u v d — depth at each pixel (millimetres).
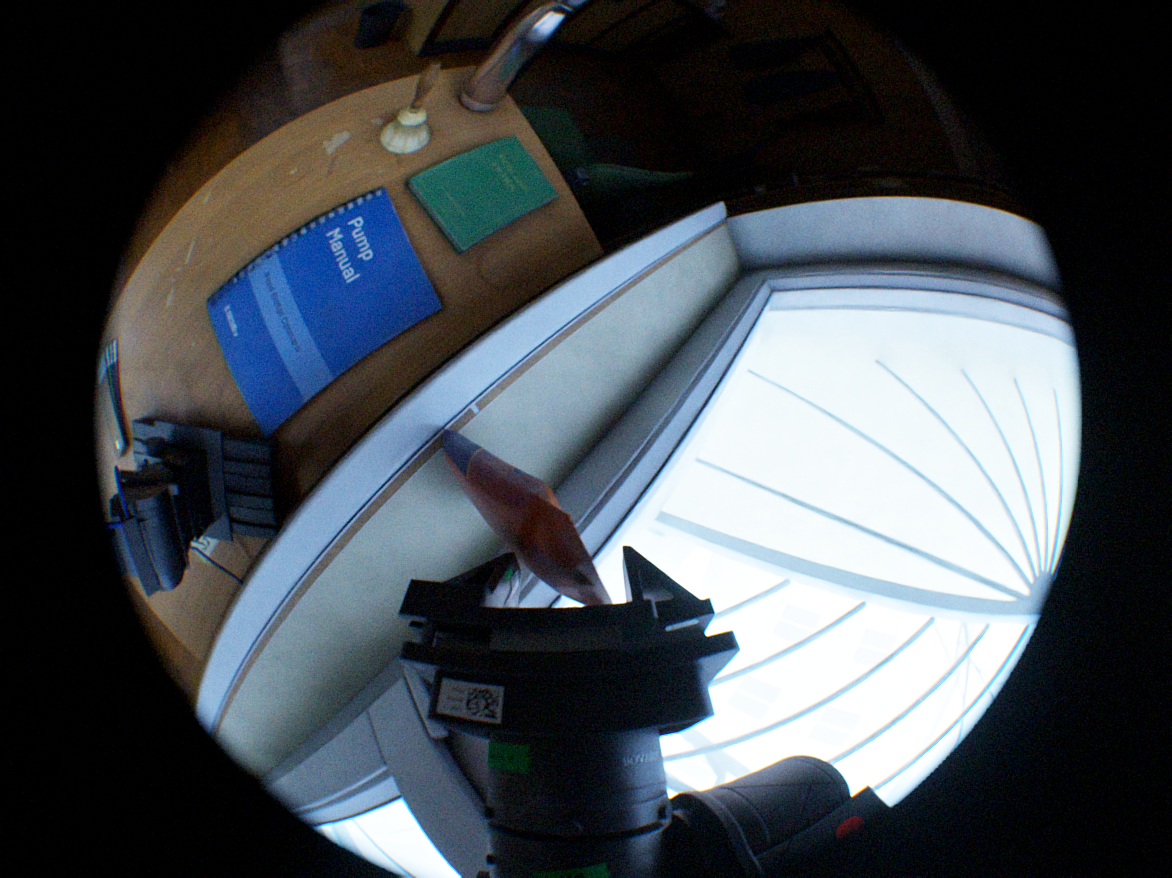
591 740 50
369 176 267
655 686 62
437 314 378
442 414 249
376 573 213
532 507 107
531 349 298
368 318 309
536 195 416
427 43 495
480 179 354
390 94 226
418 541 240
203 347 155
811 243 445
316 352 271
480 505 156
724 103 1553
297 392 260
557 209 471
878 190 321
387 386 347
